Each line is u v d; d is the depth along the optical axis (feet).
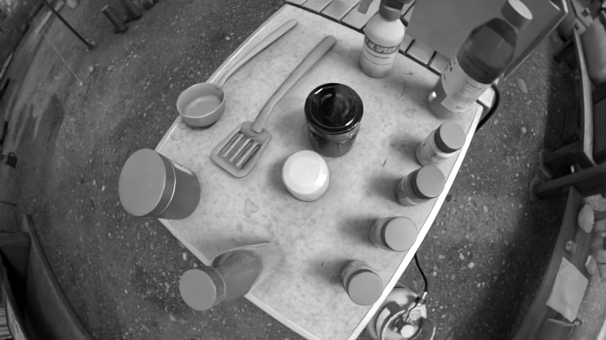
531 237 3.555
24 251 3.047
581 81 2.938
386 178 1.197
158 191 0.863
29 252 3.267
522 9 0.507
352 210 1.167
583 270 2.318
